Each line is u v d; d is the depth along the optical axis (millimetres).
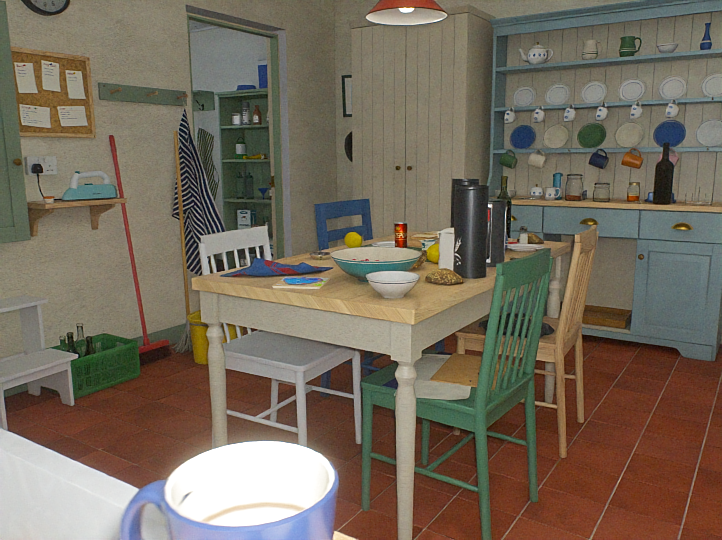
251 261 5669
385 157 4471
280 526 270
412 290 1879
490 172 4316
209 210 3914
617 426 2728
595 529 1988
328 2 4969
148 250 3756
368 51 4412
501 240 2257
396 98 4349
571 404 2970
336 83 5144
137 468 2388
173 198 3874
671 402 2986
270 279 2060
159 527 524
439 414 1872
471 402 1835
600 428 2709
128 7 3486
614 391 3129
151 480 2299
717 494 2179
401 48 4268
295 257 2502
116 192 3260
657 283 3658
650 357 3646
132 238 3653
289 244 4884
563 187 4251
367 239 3235
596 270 4219
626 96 3914
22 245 3119
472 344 2565
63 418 2850
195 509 326
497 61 4198
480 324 2644
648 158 3934
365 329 1783
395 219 4507
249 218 5687
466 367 2122
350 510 2096
